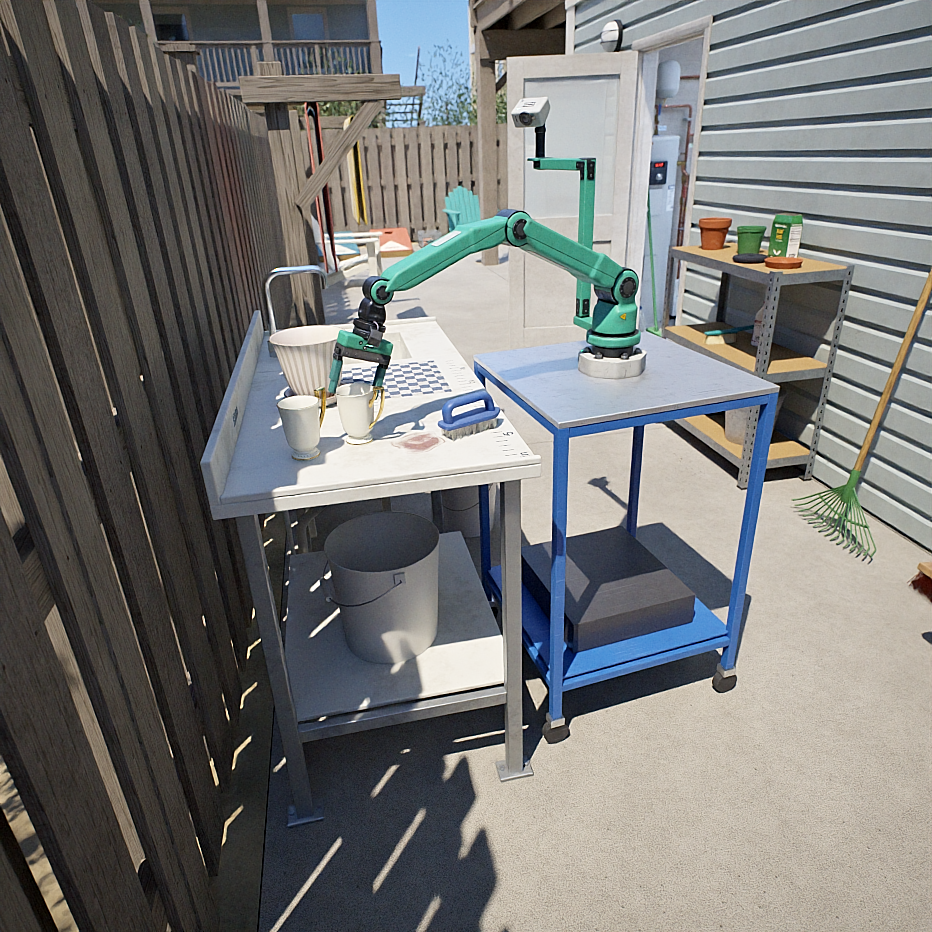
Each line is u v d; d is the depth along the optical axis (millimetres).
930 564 2363
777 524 2848
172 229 1869
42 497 890
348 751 1861
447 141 11181
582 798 1701
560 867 1544
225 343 2538
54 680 863
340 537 1801
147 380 1475
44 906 893
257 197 4734
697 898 1473
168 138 1978
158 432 1526
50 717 842
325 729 1578
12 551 798
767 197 3286
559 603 1654
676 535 2799
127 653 1106
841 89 2777
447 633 1839
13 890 723
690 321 4120
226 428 1402
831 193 2884
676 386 1627
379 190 11253
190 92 2471
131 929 1016
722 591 2445
